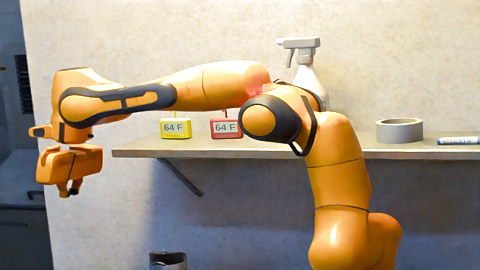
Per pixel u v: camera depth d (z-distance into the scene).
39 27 2.918
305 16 2.649
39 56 2.937
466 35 2.521
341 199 2.152
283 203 2.777
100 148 2.521
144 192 2.914
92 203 2.979
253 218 2.816
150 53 2.818
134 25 2.817
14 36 5.538
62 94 2.315
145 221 2.932
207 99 2.243
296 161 2.740
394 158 2.394
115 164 2.927
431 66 2.566
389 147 2.422
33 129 2.458
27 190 4.720
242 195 2.813
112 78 2.873
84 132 2.425
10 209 4.684
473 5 2.501
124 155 2.633
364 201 2.162
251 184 2.797
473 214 2.608
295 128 2.145
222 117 2.785
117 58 2.855
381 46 2.598
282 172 2.760
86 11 2.857
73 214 3.009
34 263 4.691
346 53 2.632
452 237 2.639
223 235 2.858
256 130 2.142
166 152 2.590
